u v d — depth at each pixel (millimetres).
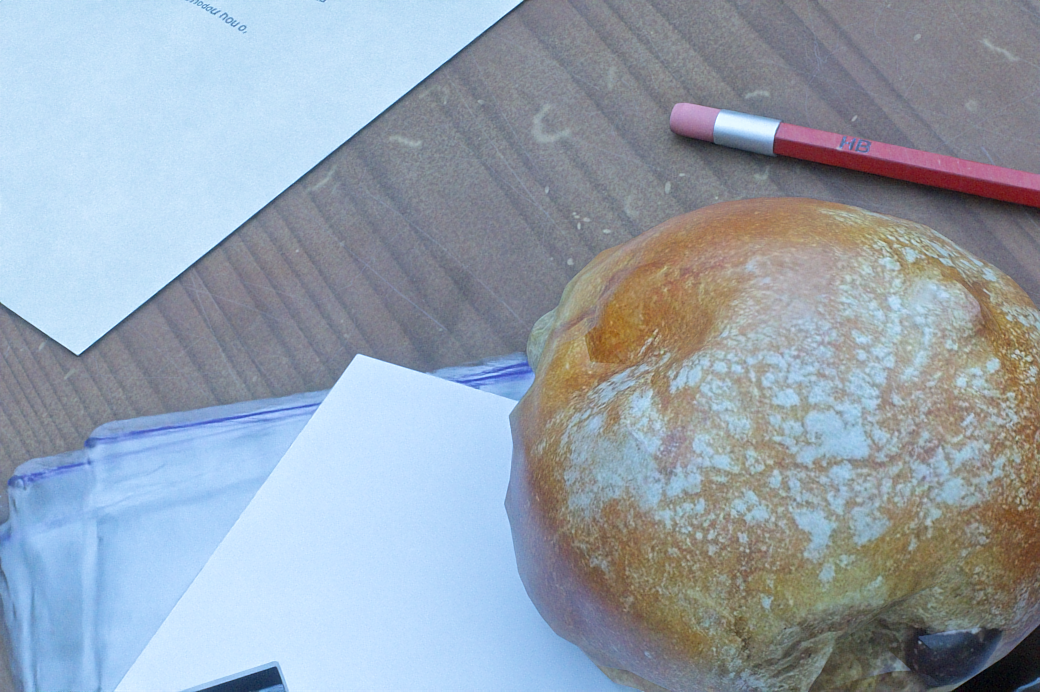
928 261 470
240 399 555
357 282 573
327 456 528
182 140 607
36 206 598
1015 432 454
